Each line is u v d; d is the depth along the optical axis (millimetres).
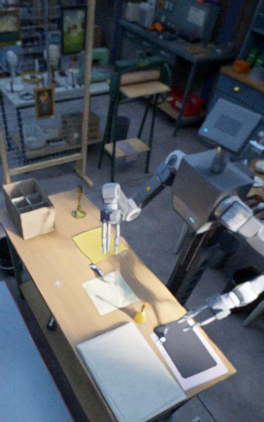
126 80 2858
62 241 1710
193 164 1297
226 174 1264
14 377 1964
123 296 1504
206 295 2670
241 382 2217
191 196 1359
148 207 3349
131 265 1629
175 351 1338
